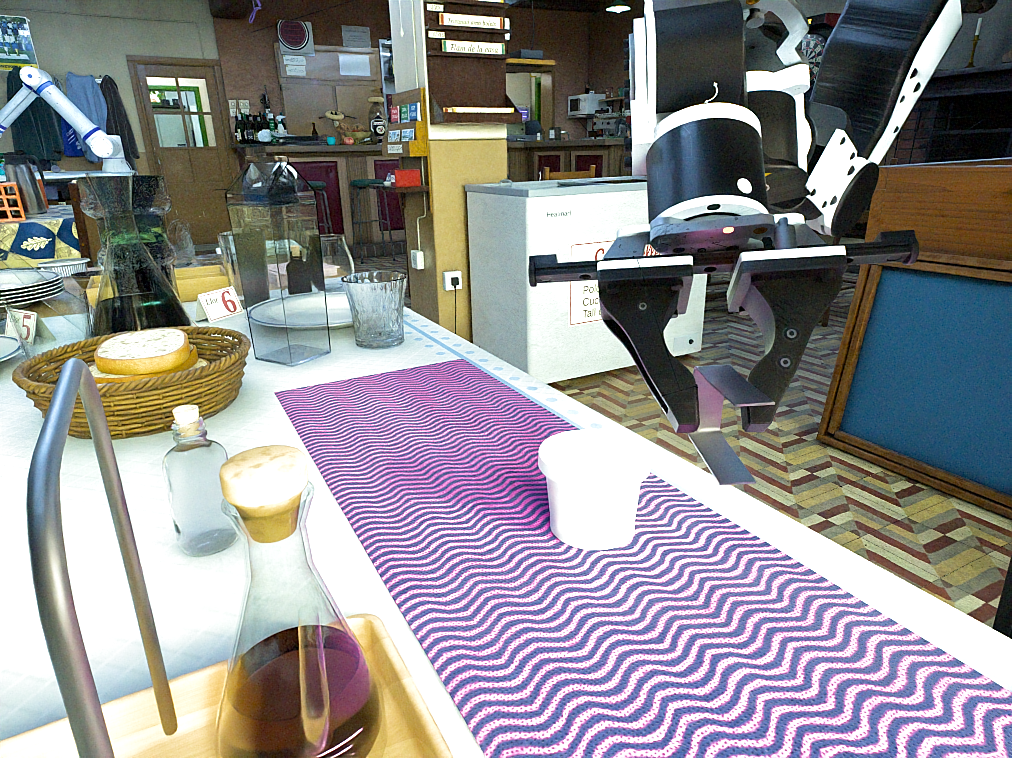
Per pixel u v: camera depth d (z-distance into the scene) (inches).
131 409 23.98
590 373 114.70
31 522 5.35
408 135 115.56
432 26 107.00
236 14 277.16
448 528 18.20
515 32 347.23
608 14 351.08
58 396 7.21
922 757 11.26
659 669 13.16
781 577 15.86
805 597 15.16
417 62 112.48
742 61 12.54
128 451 23.62
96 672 13.57
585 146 252.00
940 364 78.01
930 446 79.20
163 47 278.09
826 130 16.76
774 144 14.92
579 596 15.33
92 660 13.89
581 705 12.36
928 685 12.71
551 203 101.31
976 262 73.23
